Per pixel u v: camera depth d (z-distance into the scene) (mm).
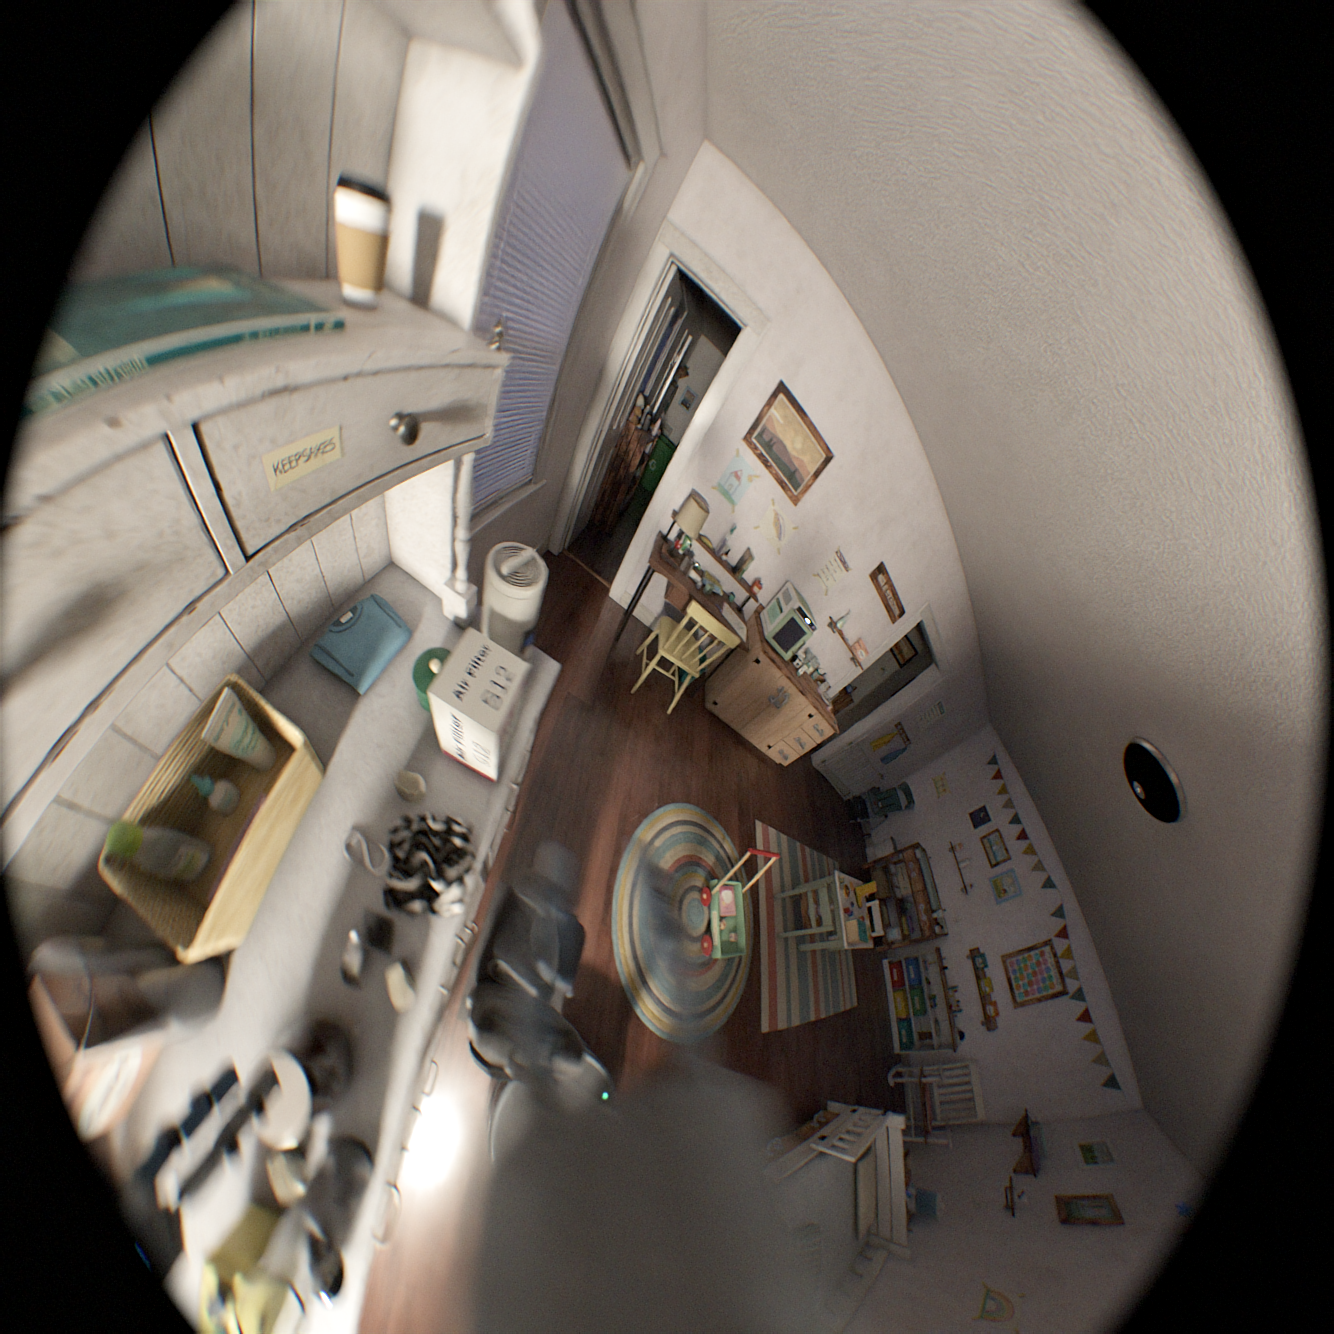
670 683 2433
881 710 2854
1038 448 436
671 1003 86
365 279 114
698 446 1624
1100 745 541
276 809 178
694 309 2493
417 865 308
